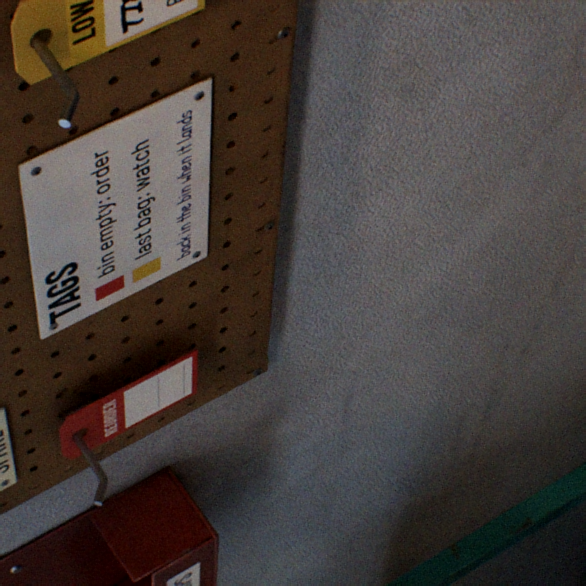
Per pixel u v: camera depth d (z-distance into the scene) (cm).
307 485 151.6
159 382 110.2
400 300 133.4
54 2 76.2
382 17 101.1
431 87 110.9
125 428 112.3
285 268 117.8
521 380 164.4
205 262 106.0
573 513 213.6
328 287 124.1
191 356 110.1
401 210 121.7
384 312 133.3
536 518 171.4
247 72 93.0
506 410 168.4
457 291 138.7
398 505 170.7
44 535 126.6
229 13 88.0
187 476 134.5
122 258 99.0
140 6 80.1
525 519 171.3
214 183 99.6
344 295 126.7
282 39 92.6
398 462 161.2
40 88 83.4
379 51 103.7
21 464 111.7
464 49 109.7
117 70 86.0
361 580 182.2
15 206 89.6
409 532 179.5
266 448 139.7
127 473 127.6
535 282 147.4
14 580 129.0
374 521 170.0
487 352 153.2
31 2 75.3
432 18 104.5
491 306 145.5
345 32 99.9
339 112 106.4
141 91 88.5
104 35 80.1
